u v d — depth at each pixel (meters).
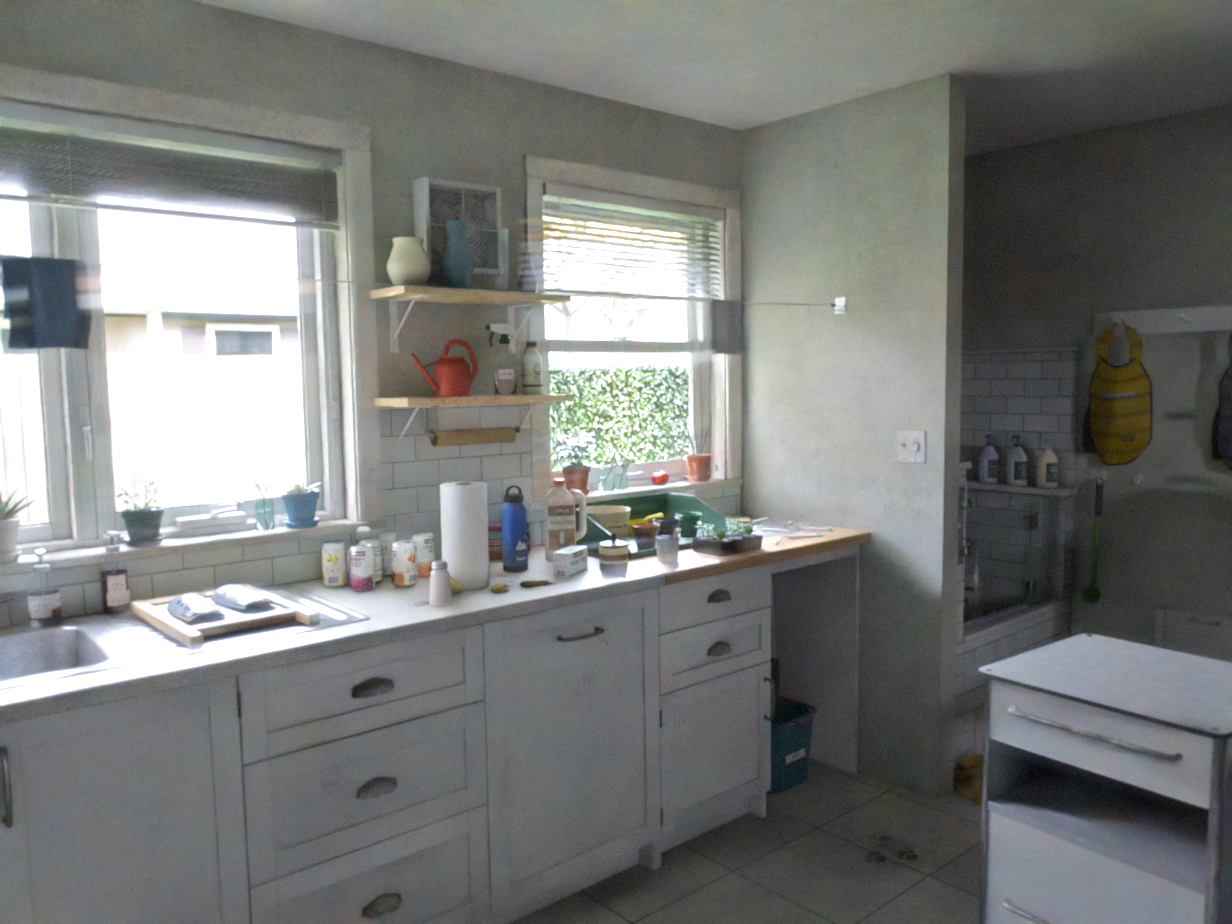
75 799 1.764
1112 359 3.788
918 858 2.846
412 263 2.624
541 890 2.500
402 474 2.824
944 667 3.222
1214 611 3.568
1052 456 3.913
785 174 3.559
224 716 1.929
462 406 2.946
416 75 2.787
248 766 1.967
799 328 3.560
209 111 2.398
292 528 2.625
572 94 3.165
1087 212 3.821
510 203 3.029
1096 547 3.826
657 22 2.572
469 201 2.879
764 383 3.709
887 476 3.311
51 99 2.172
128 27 2.280
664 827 2.791
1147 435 3.670
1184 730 1.559
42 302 1.777
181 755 1.885
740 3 2.449
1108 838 1.729
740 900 2.632
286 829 2.038
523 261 2.957
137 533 2.355
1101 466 3.849
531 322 3.087
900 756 3.349
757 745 3.063
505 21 2.548
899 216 3.204
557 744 2.517
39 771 1.722
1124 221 3.717
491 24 2.568
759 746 3.058
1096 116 3.569
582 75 3.012
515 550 2.717
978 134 3.819
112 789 1.805
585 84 3.104
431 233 2.770
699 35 2.674
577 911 2.590
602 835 2.642
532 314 3.088
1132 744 1.630
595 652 2.586
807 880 2.732
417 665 2.225
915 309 3.183
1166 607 3.686
